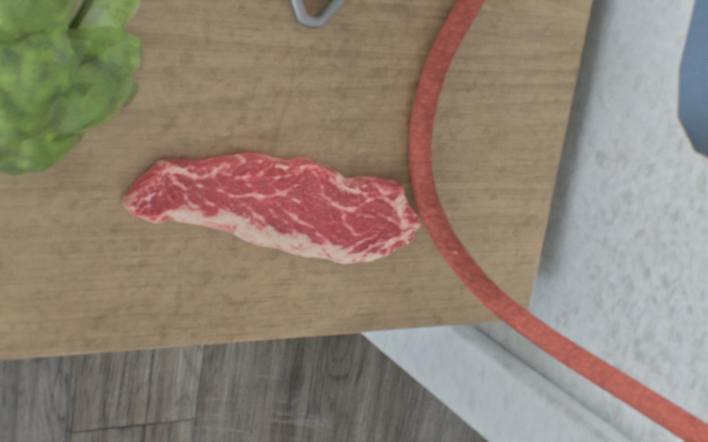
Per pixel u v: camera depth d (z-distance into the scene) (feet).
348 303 1.870
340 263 1.838
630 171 1.930
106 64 1.161
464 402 2.255
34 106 1.101
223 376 4.991
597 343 2.006
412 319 1.940
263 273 1.779
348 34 1.714
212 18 1.609
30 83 1.079
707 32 1.153
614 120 1.961
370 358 5.326
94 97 1.171
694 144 1.222
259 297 1.789
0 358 1.627
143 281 1.690
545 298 2.124
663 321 1.872
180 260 1.706
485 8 1.810
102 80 1.169
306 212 1.737
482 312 2.006
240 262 1.754
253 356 5.029
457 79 1.828
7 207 1.562
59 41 1.094
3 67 1.068
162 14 1.575
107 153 1.602
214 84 1.642
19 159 1.282
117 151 1.608
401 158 1.827
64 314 1.649
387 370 5.394
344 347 5.238
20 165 1.286
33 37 1.073
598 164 1.997
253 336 1.807
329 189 1.746
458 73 1.825
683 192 1.830
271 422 5.185
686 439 1.502
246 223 1.702
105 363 4.712
